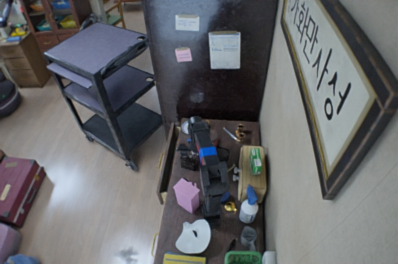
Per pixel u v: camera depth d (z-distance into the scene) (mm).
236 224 1156
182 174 1344
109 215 2055
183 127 1541
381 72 290
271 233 1001
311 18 586
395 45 283
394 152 286
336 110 446
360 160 363
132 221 2020
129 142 2310
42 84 3242
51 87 3240
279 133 1005
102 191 2205
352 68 382
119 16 3584
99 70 1583
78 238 1918
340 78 430
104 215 2055
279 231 872
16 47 2741
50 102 3033
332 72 466
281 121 980
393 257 259
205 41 1249
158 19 1179
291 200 761
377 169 323
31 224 1985
